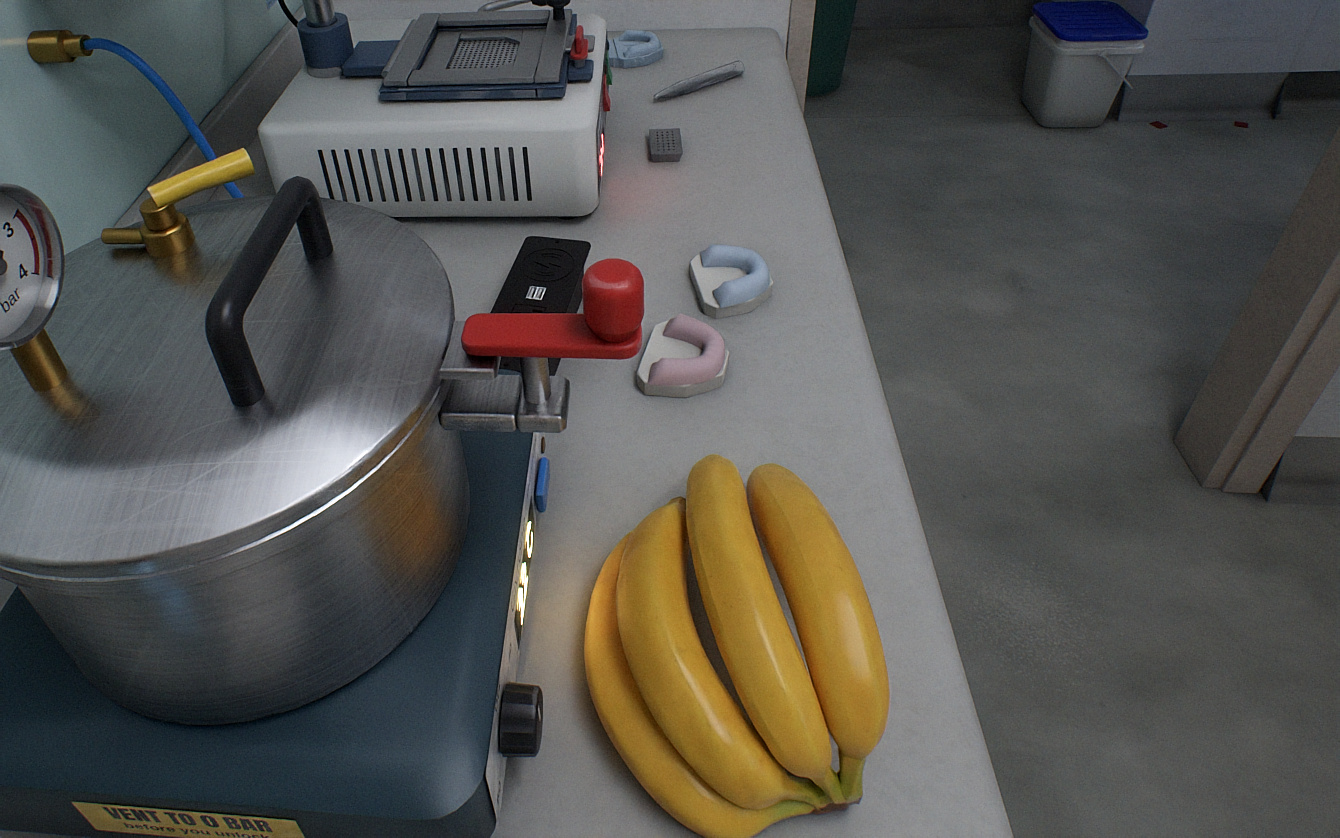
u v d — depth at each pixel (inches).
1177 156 94.23
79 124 27.25
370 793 13.85
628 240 30.22
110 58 28.83
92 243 17.20
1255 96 98.68
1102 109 98.51
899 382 70.47
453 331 14.65
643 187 32.86
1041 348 72.40
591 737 16.99
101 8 28.34
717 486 17.80
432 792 13.83
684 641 15.67
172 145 32.65
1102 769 46.74
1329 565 55.26
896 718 16.88
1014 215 87.62
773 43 42.52
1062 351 71.95
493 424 14.68
